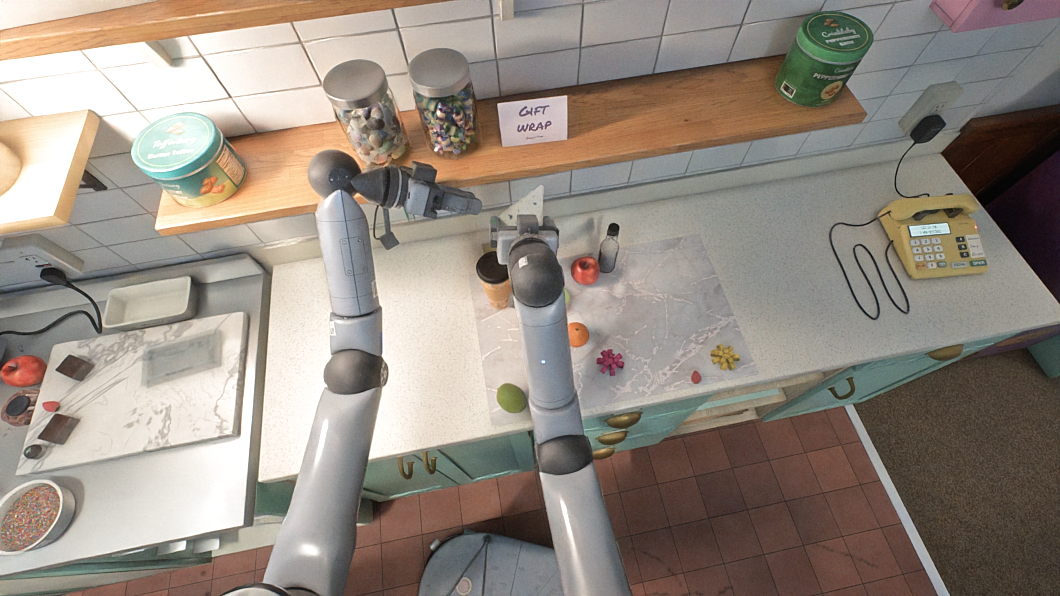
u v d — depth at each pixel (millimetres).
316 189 679
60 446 994
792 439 1873
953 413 1908
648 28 845
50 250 1009
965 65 1079
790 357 1083
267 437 1022
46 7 507
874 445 1857
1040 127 1320
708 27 867
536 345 674
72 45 520
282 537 617
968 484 1787
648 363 1082
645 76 933
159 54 706
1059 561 1667
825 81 834
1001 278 1166
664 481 1811
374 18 740
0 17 502
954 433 1873
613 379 1066
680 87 917
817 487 1792
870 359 1083
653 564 1686
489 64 848
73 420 1002
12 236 983
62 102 761
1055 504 1750
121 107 787
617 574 631
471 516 1768
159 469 996
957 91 1100
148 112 803
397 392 1062
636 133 863
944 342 1093
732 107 889
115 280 1124
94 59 714
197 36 713
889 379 1526
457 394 1058
